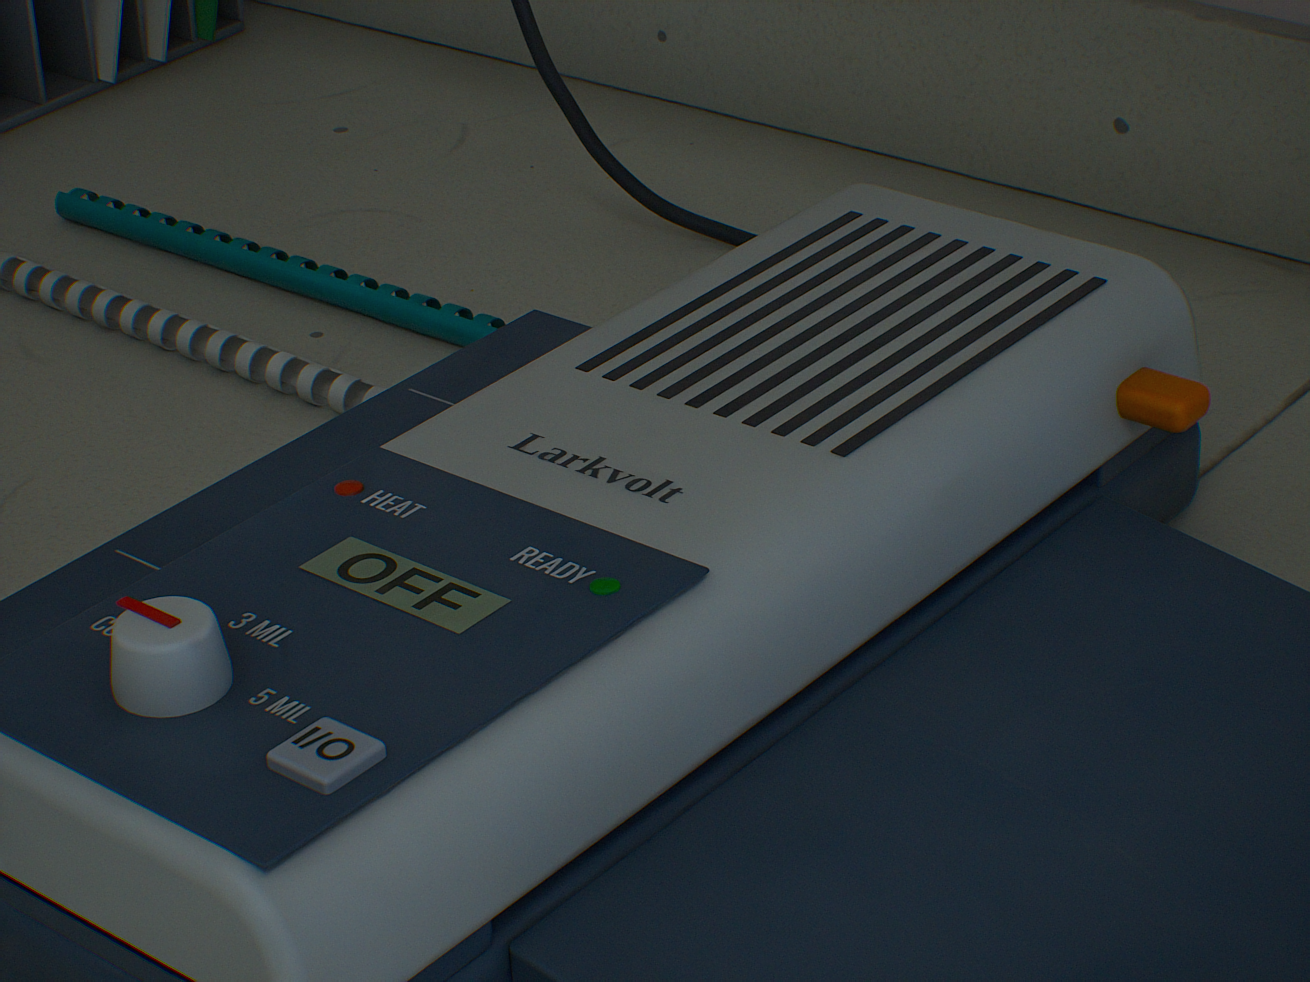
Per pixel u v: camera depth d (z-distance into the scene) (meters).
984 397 0.712
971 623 0.698
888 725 0.662
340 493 0.676
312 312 0.956
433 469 0.685
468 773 0.582
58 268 1.000
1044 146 1.001
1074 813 0.639
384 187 1.049
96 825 0.569
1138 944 0.603
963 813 0.637
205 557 0.653
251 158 1.082
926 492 0.688
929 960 0.596
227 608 0.632
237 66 1.175
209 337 0.931
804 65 1.058
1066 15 0.973
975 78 1.009
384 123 1.107
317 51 1.185
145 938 0.573
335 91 1.142
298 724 0.589
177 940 0.565
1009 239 0.789
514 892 0.591
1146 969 0.597
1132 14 0.955
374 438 0.794
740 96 1.085
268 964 0.547
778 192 1.026
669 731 0.623
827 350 0.732
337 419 0.805
